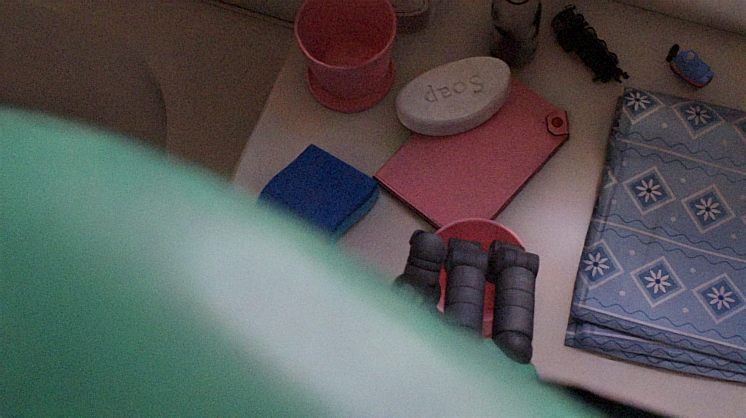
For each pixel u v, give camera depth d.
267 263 0.062
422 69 0.983
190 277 0.059
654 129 0.920
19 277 0.058
